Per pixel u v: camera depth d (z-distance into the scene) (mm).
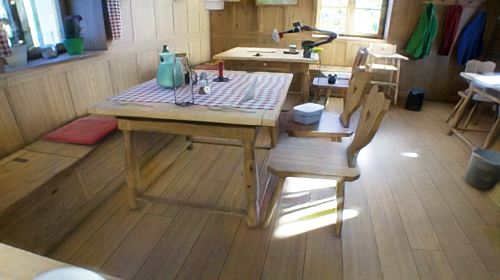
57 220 1245
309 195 1748
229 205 1655
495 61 3076
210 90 1431
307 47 2659
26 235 1065
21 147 1420
